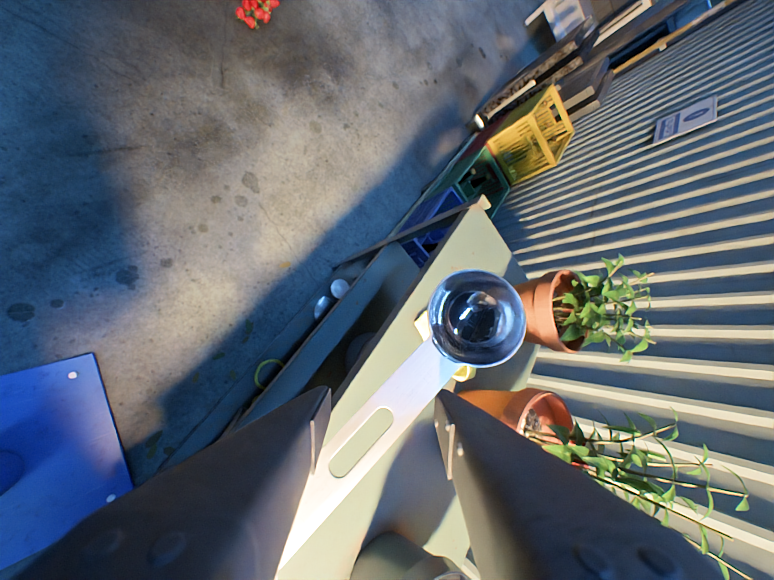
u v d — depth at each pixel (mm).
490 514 57
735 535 386
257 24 1247
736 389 488
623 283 480
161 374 943
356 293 827
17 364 774
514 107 1799
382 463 440
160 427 928
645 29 2563
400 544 393
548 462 67
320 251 1306
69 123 880
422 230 825
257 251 1152
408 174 1666
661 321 647
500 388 623
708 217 753
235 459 65
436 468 499
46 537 763
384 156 1577
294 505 73
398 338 481
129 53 982
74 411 815
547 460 68
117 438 859
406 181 1652
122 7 984
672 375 562
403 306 495
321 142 1365
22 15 846
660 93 1379
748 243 635
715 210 754
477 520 64
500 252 675
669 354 590
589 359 690
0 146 796
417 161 1719
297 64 1336
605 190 1120
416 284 525
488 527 57
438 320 128
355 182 1452
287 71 1304
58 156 859
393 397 107
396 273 918
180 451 843
